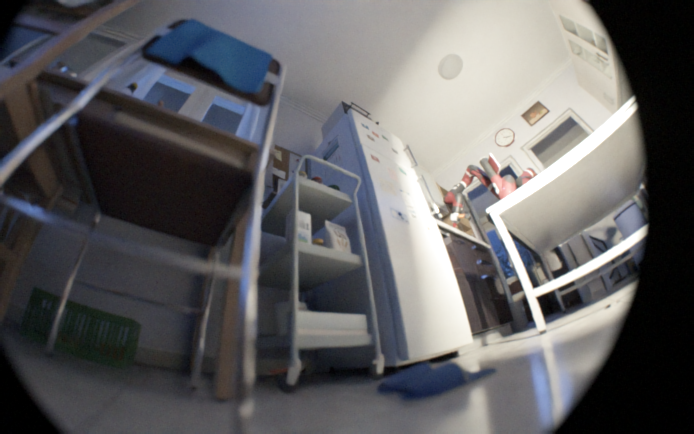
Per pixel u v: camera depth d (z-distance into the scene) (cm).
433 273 104.7
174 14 170.7
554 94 197.5
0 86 17.2
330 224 103.8
